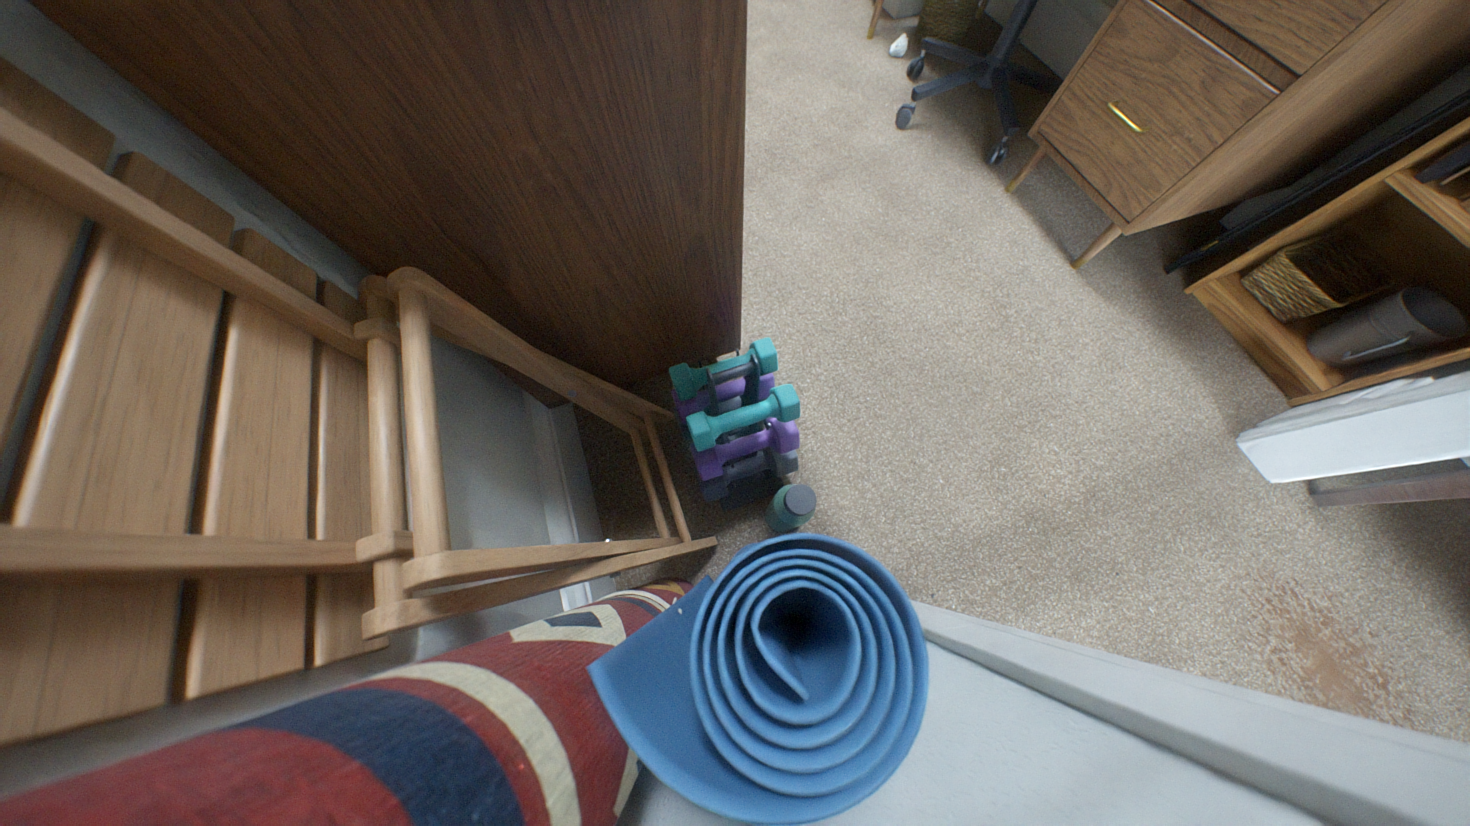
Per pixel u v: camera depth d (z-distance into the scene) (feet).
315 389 0.821
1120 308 2.821
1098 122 2.431
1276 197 2.798
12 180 0.460
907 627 0.604
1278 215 2.426
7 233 0.444
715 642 0.717
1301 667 1.986
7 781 0.349
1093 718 0.661
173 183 0.652
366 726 0.315
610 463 2.412
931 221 3.131
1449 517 2.260
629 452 2.437
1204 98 1.959
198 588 0.523
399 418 0.868
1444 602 2.088
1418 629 2.041
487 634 1.109
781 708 0.555
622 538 2.250
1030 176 3.324
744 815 0.497
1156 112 2.156
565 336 1.522
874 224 3.120
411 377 0.812
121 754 0.425
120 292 0.537
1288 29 1.638
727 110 0.950
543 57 0.740
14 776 0.354
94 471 0.459
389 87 0.700
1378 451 1.895
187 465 0.552
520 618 1.292
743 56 0.854
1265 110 1.783
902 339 2.727
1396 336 2.125
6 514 0.394
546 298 1.309
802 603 1.042
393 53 0.662
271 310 0.747
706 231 1.282
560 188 0.986
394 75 0.688
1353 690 1.944
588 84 0.805
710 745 0.651
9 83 0.480
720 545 2.234
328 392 0.830
